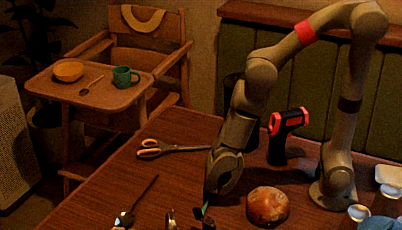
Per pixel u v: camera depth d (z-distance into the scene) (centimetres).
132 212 111.0
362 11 84.6
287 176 120.0
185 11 191.0
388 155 162.3
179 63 190.7
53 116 234.7
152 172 123.0
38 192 225.2
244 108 98.6
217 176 105.8
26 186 216.7
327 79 161.9
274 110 176.2
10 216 212.0
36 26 238.3
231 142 102.4
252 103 97.6
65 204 113.8
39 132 225.2
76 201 114.6
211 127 139.3
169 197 114.9
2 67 225.5
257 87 94.8
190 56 201.6
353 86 94.1
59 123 228.9
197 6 187.1
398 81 150.3
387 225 76.6
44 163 243.8
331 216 107.8
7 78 196.6
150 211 111.1
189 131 137.9
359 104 96.7
